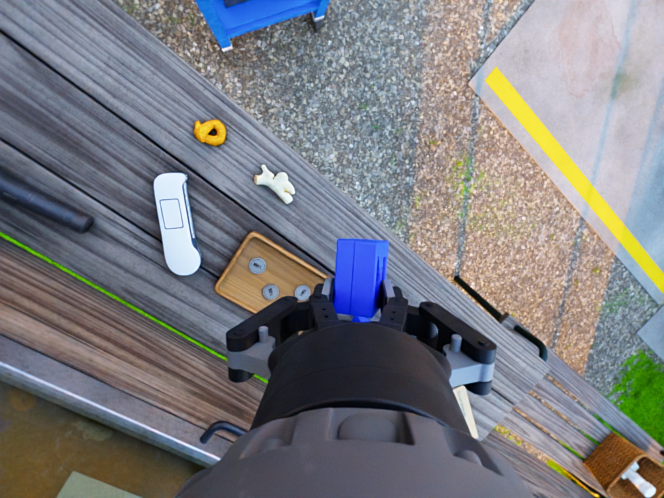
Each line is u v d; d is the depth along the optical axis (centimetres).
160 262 53.8
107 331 47.7
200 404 43.0
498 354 71.2
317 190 54.7
